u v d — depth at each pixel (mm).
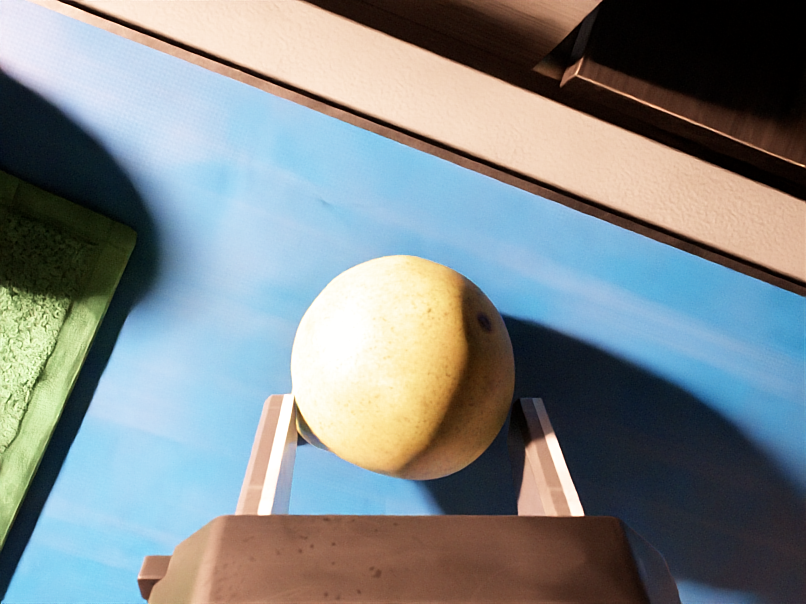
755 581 269
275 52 244
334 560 145
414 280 195
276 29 243
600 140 257
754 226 264
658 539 264
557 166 256
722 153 292
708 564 267
